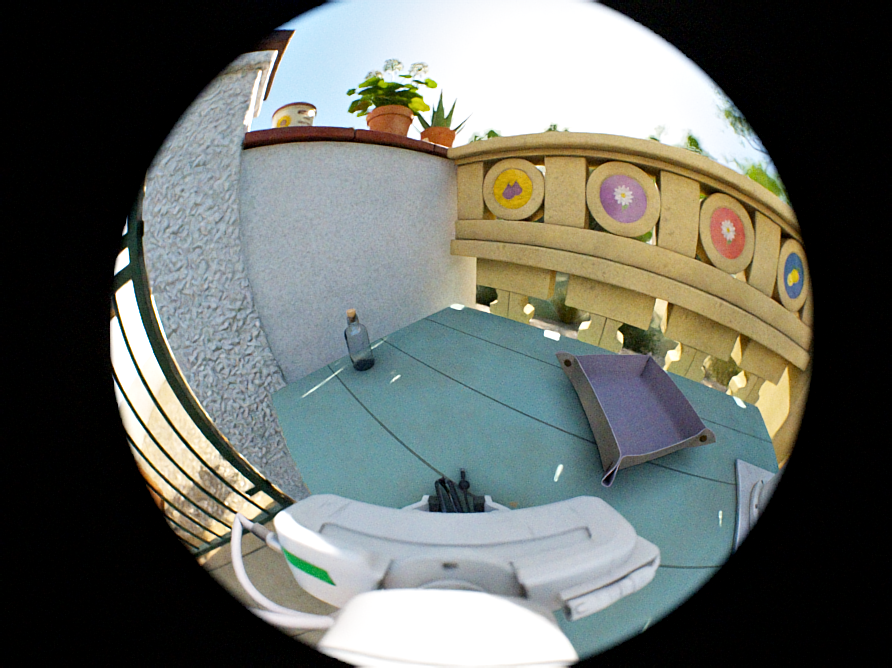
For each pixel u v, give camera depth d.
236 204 0.162
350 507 0.093
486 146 0.377
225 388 0.210
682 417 0.168
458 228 0.557
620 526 0.055
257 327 0.258
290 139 0.184
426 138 0.489
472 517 0.098
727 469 0.078
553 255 0.410
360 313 0.449
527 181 0.406
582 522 0.073
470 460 0.199
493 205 0.480
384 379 0.316
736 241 0.140
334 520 0.073
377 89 0.295
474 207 0.514
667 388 0.213
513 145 0.345
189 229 0.102
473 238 0.541
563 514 0.087
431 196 0.498
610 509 0.075
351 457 0.190
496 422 0.246
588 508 0.085
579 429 0.223
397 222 0.451
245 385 0.247
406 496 0.159
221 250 0.168
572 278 0.438
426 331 0.455
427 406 0.270
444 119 0.435
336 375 0.316
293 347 0.336
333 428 0.222
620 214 0.313
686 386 0.245
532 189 0.408
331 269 0.364
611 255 0.348
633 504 0.117
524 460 0.195
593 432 0.203
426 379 0.319
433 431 0.234
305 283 0.328
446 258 0.618
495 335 0.439
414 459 0.198
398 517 0.093
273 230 0.244
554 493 0.155
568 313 2.543
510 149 0.368
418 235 0.513
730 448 0.099
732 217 0.128
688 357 0.297
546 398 0.277
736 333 0.188
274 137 0.154
